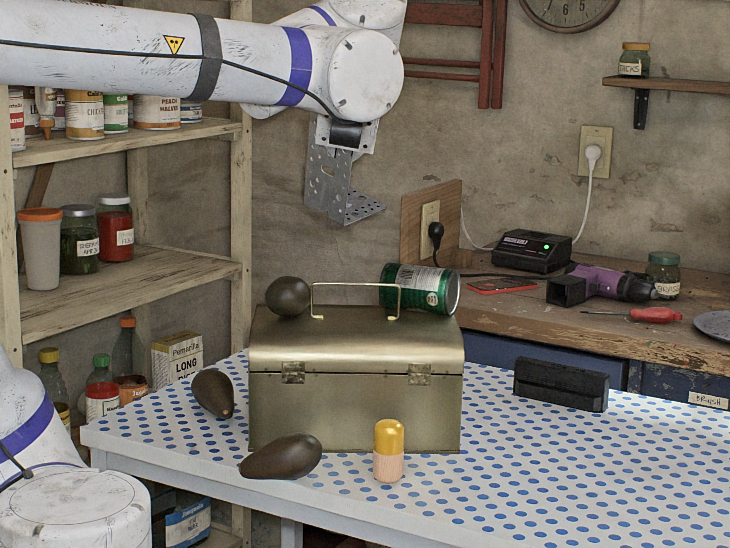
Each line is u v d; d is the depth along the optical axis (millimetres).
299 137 3045
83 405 2679
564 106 2659
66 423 2356
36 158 2064
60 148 2137
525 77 2692
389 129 2903
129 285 2455
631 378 2115
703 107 2500
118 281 2485
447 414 1643
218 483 1626
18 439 1255
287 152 3074
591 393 1835
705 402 2061
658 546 1402
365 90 1236
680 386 2079
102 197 2614
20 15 1057
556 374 1860
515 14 2672
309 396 1630
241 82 1189
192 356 2707
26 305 2288
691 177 2545
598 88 2609
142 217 2818
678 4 2482
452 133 2817
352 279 3053
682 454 1681
